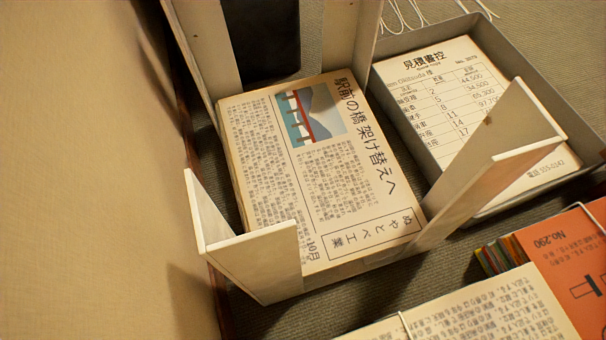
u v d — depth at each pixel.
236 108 0.493
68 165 0.164
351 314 0.423
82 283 0.147
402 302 0.429
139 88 0.326
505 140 0.261
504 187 0.274
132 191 0.235
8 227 0.115
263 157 0.455
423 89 0.576
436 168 0.466
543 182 0.495
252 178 0.441
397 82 0.584
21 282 0.113
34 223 0.128
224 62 0.457
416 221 0.412
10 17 0.150
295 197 0.428
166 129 0.388
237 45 0.513
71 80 0.192
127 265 0.195
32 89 0.152
